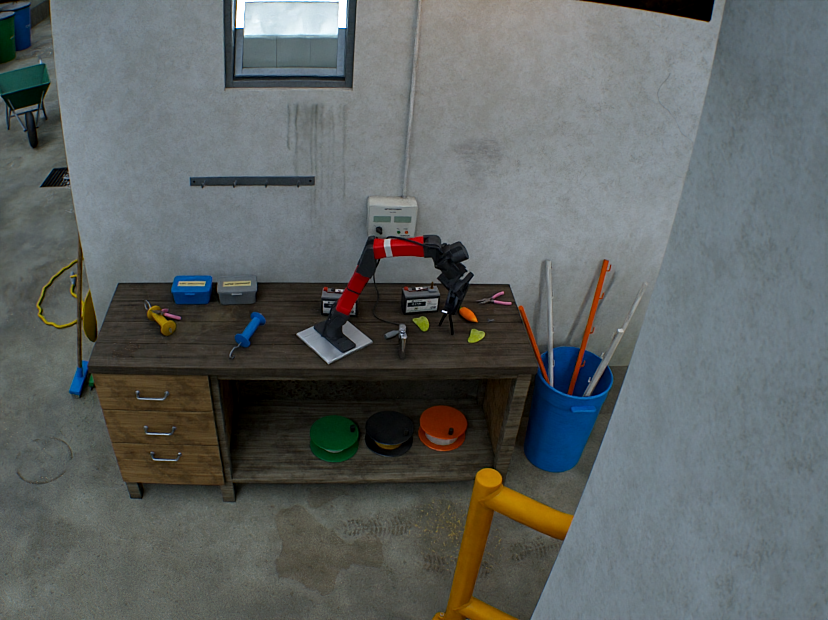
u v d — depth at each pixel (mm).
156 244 2982
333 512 3211
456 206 3013
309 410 3501
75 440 3395
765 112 659
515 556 3069
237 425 3376
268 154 2792
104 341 2739
